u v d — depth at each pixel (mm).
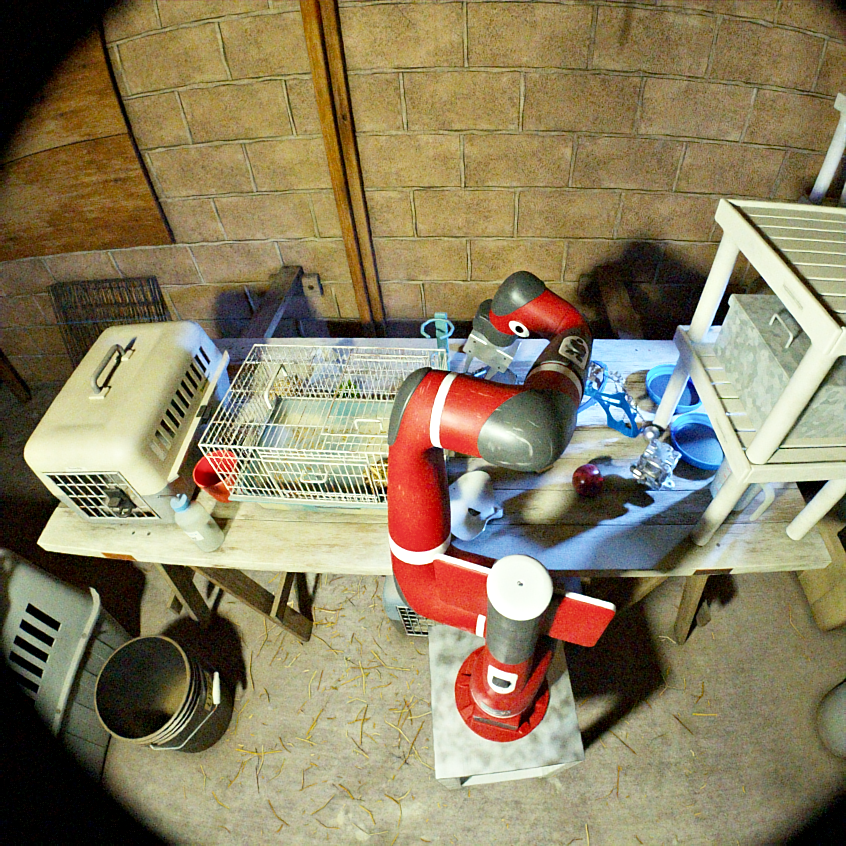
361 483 1164
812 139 1554
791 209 868
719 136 1576
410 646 1626
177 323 1160
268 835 1205
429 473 671
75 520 1076
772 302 926
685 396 1371
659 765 1351
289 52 1405
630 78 1458
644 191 1730
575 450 1240
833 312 629
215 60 1408
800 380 683
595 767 1357
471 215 1825
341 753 1384
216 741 1376
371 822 1252
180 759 1334
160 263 1969
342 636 1646
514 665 697
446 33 1377
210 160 1656
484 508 1111
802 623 1642
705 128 1560
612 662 1582
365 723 1449
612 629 1662
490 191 1755
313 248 1931
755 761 1335
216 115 1539
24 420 2361
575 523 1091
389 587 1401
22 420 2361
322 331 2247
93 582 1743
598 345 1540
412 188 1743
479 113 1554
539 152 1647
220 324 2207
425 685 1536
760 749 1359
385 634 1654
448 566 640
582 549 1045
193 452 1119
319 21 1292
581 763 1367
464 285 2054
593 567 1015
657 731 1422
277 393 1365
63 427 914
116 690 1236
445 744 931
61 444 883
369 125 1583
